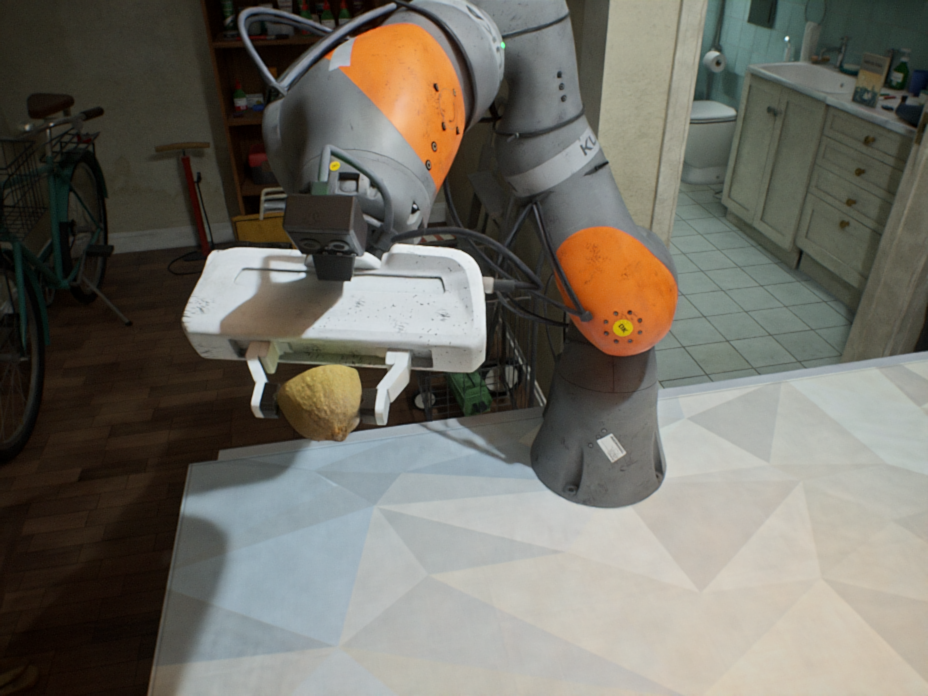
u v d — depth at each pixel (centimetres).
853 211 286.9
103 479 221.7
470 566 105.7
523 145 90.0
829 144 295.8
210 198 359.6
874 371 146.8
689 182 437.5
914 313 213.0
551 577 103.8
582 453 113.6
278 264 47.4
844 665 90.8
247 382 265.3
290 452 127.8
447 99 54.6
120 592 185.2
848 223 290.1
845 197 291.5
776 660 91.7
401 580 103.6
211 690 89.2
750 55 413.0
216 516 114.7
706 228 380.6
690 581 102.7
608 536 110.2
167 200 355.5
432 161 52.3
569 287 94.2
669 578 103.3
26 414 239.8
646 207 175.3
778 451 126.3
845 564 104.7
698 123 408.0
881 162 268.5
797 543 108.3
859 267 288.6
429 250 46.6
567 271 95.2
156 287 330.9
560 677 90.4
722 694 87.9
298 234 41.1
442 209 388.1
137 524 205.5
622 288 92.8
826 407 136.8
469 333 44.0
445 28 64.7
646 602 99.8
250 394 258.9
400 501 117.2
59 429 242.8
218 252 49.9
